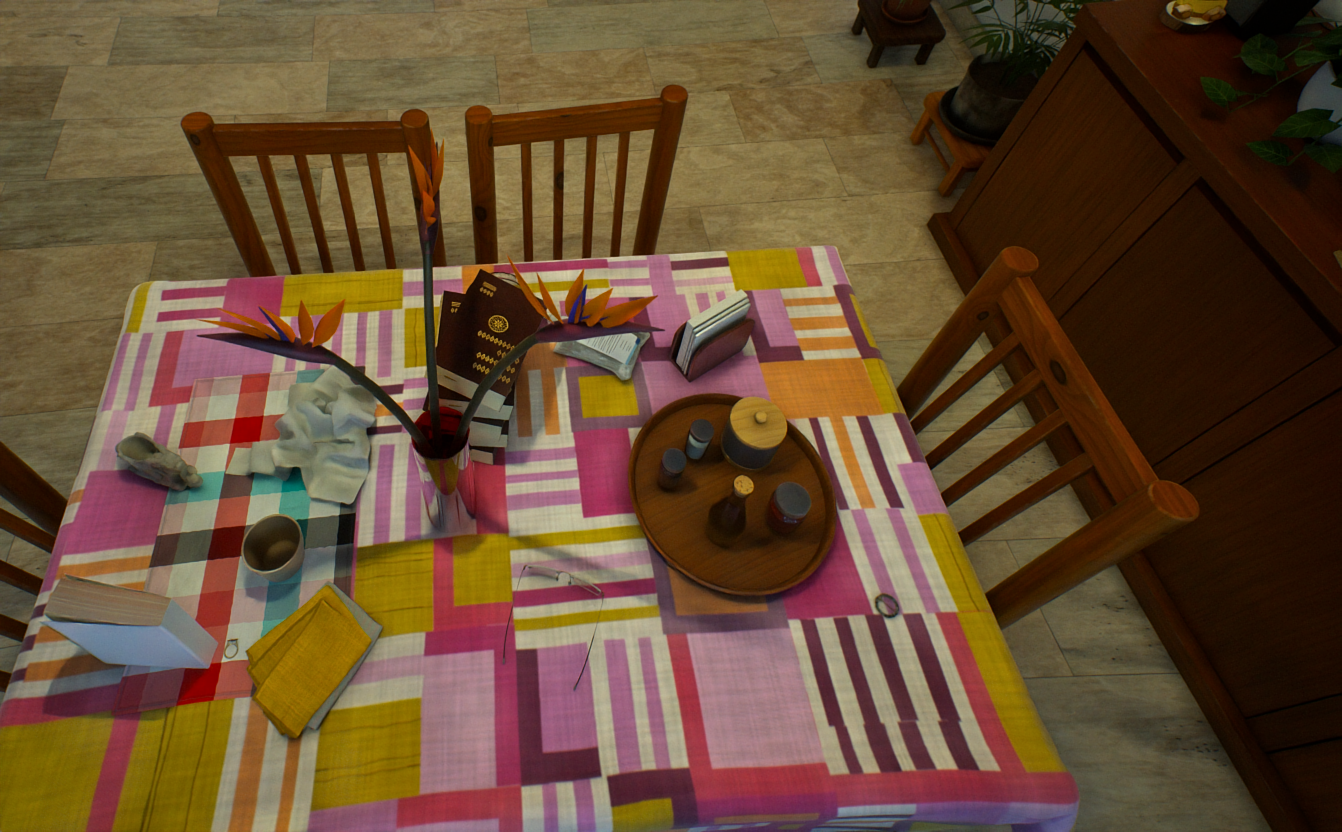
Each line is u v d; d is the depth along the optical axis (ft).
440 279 5.852
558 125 5.843
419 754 4.156
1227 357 6.281
